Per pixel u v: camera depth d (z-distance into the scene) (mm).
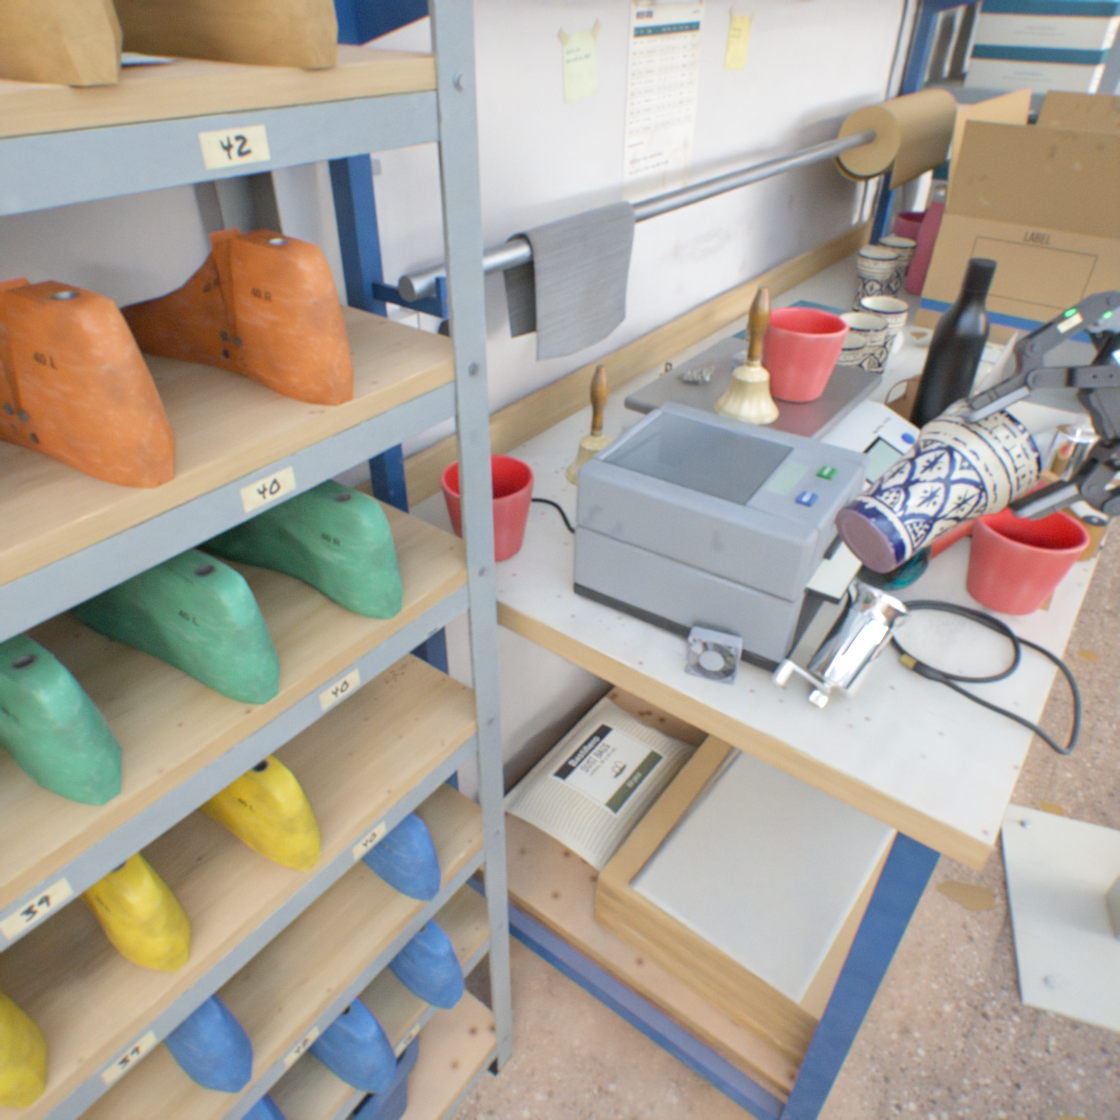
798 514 750
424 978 979
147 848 735
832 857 1291
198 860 726
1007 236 1489
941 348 1117
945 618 892
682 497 772
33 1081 562
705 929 1190
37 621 444
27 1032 562
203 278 580
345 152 493
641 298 1407
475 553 751
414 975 989
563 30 1022
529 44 986
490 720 883
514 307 954
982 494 543
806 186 1801
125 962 650
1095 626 2301
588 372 1286
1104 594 2424
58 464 491
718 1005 1219
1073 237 1429
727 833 1325
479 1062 1260
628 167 1237
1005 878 1644
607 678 855
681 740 1669
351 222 795
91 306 424
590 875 1414
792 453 848
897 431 1142
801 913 1213
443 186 607
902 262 1719
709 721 791
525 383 1226
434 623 743
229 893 700
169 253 728
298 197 811
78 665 638
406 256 950
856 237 2072
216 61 475
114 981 638
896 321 1372
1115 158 1318
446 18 514
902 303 1402
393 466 958
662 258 1416
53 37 352
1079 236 1423
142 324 617
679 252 1456
